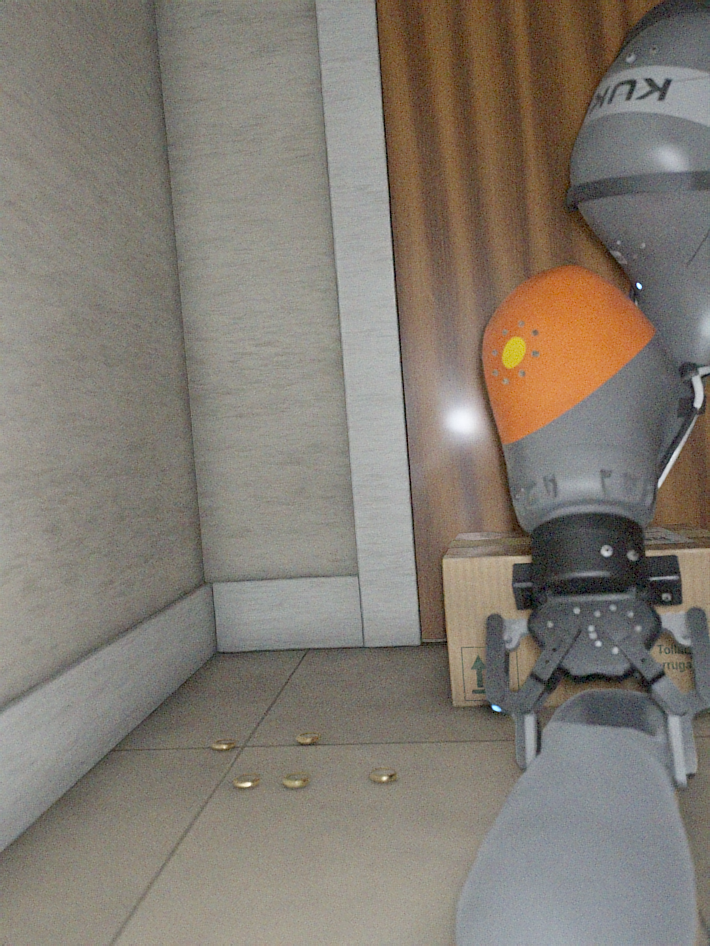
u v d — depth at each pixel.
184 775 0.640
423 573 0.972
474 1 0.929
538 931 0.338
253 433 1.002
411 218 0.951
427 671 0.866
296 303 0.987
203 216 0.996
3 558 0.581
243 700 0.815
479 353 0.949
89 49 0.791
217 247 0.996
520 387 0.577
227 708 0.795
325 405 0.989
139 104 0.913
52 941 0.436
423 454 0.964
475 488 0.958
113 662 0.719
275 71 0.975
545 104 0.925
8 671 0.578
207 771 0.644
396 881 0.466
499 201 0.937
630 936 0.341
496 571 0.731
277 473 1.001
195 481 1.011
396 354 0.954
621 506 0.536
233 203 0.990
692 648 0.494
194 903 0.460
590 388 0.550
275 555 1.007
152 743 0.716
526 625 0.540
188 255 1.001
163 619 0.842
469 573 0.736
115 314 0.805
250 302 0.994
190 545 0.976
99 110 0.804
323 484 0.994
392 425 0.959
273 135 0.979
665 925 0.353
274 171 0.982
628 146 0.567
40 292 0.660
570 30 0.918
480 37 0.931
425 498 0.967
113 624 0.751
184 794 0.605
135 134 0.894
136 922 0.446
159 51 0.992
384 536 0.968
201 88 0.988
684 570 0.696
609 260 0.925
